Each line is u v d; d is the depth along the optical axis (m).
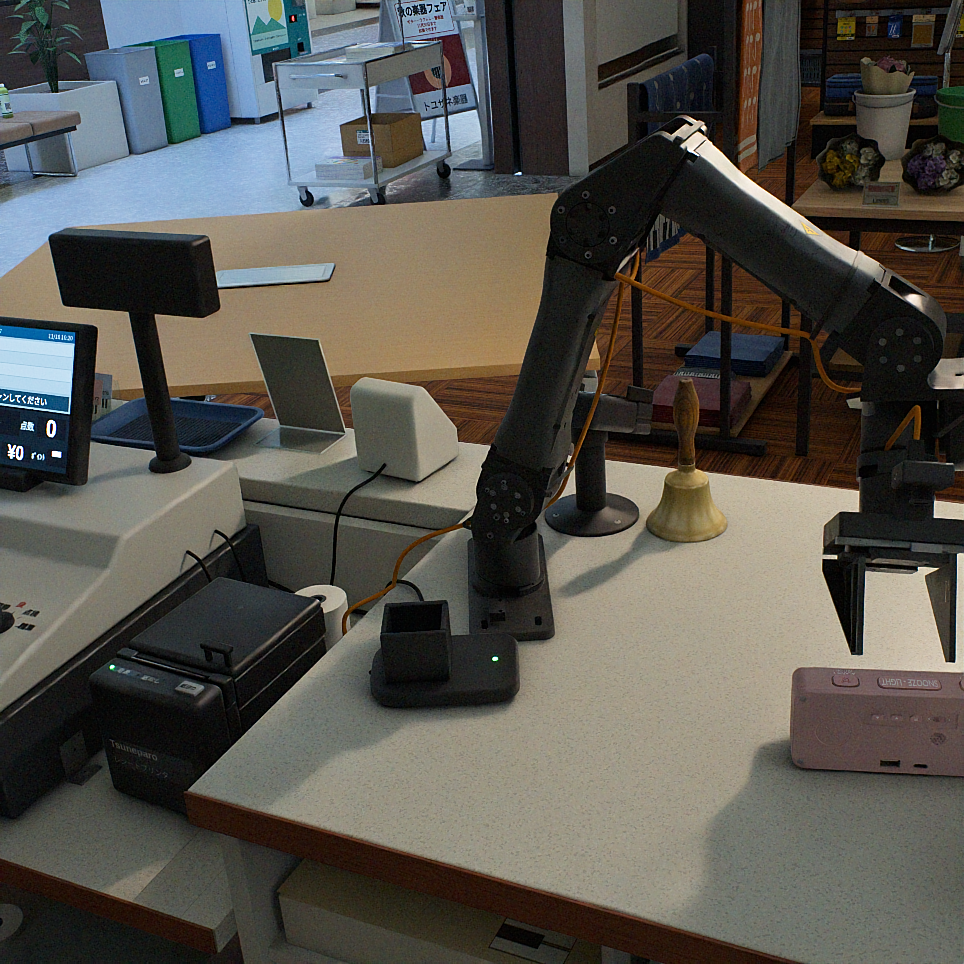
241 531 1.420
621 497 1.343
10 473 1.351
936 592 0.958
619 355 4.435
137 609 1.278
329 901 1.015
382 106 8.161
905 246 5.404
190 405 1.655
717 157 0.952
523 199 3.472
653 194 0.935
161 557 1.294
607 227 0.961
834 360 3.549
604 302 1.037
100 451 1.442
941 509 1.277
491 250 2.991
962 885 0.805
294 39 10.193
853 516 0.939
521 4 7.022
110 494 1.331
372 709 1.027
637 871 0.837
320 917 1.015
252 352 2.414
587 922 0.817
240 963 1.329
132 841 1.110
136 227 3.486
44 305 2.821
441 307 2.598
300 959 1.033
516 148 7.440
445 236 3.148
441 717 1.010
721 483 1.368
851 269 0.925
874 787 0.897
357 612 1.434
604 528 1.279
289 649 1.168
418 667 1.024
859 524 0.937
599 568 1.215
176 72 9.254
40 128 7.974
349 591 1.445
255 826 0.925
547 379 1.052
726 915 0.796
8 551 1.277
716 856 0.844
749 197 0.936
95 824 1.135
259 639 1.142
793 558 1.206
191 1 9.716
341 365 2.309
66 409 1.325
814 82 9.920
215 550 1.386
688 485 1.246
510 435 1.085
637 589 1.173
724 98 3.215
